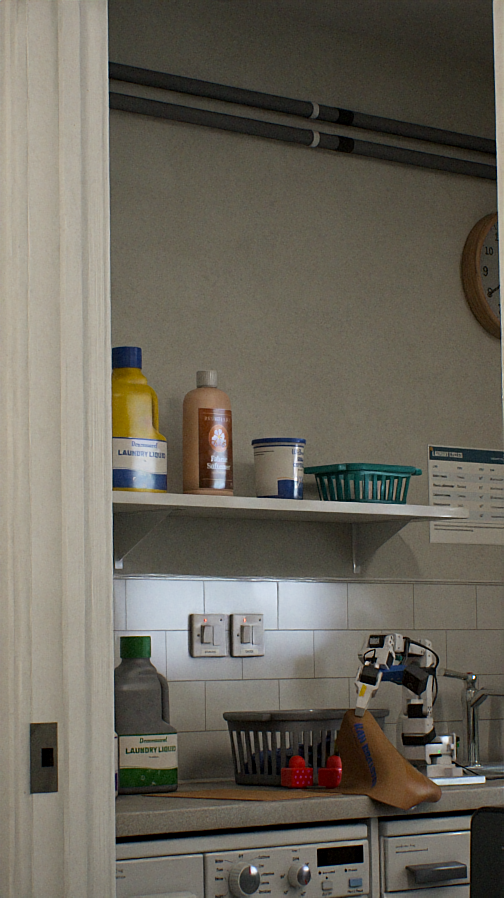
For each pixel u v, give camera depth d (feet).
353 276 16.464
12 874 9.564
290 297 16.039
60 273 9.859
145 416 14.391
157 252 15.270
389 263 16.718
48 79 9.906
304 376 16.070
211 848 12.602
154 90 15.361
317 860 13.102
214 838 12.624
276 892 12.880
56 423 9.793
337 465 15.414
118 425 14.249
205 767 15.161
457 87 17.348
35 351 9.749
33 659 9.619
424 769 14.430
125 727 13.780
